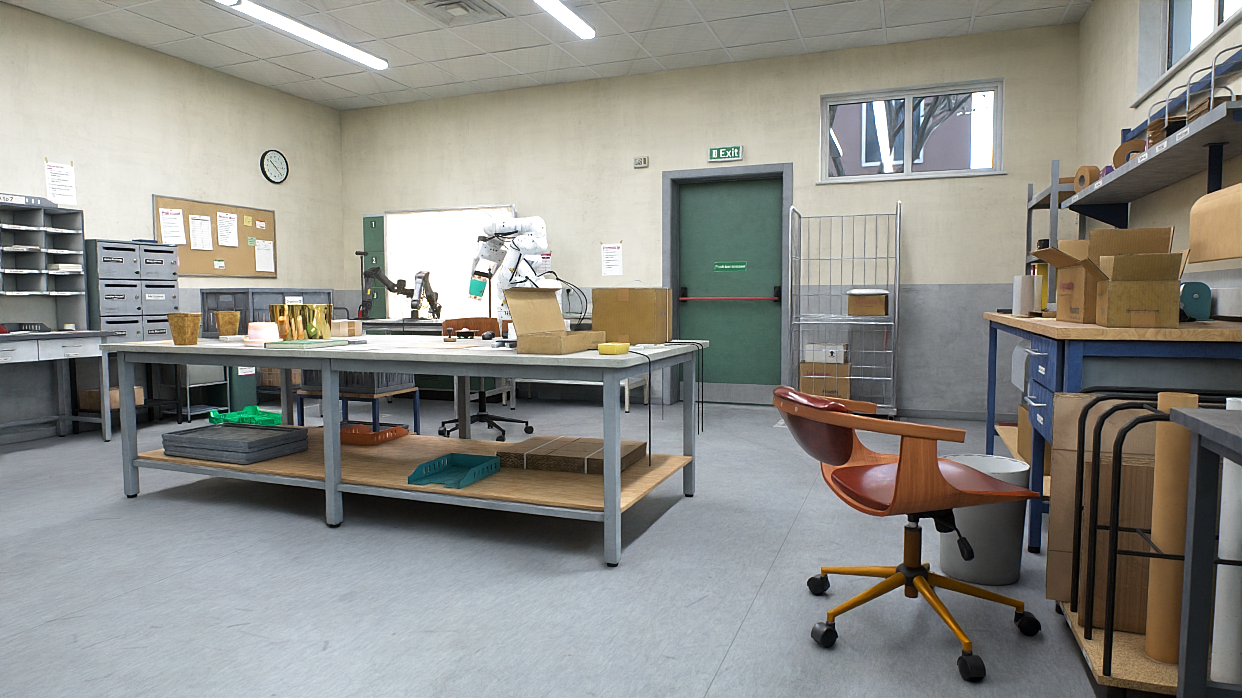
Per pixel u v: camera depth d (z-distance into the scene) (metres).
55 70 5.317
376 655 2.051
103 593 2.478
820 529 3.157
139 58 5.908
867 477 2.290
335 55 6.198
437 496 3.006
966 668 1.886
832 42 5.942
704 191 6.817
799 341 6.296
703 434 5.375
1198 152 2.660
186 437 3.627
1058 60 5.543
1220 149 2.504
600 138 6.942
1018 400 5.789
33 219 4.978
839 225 6.204
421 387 7.262
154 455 3.707
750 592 2.485
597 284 7.046
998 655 2.029
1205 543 1.479
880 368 6.155
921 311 6.010
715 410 6.518
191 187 6.376
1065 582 2.134
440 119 7.572
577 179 7.054
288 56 6.211
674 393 6.933
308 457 3.657
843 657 2.028
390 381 4.747
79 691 1.851
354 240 8.070
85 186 5.540
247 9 5.012
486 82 7.017
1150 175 3.171
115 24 5.431
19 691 1.847
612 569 2.704
